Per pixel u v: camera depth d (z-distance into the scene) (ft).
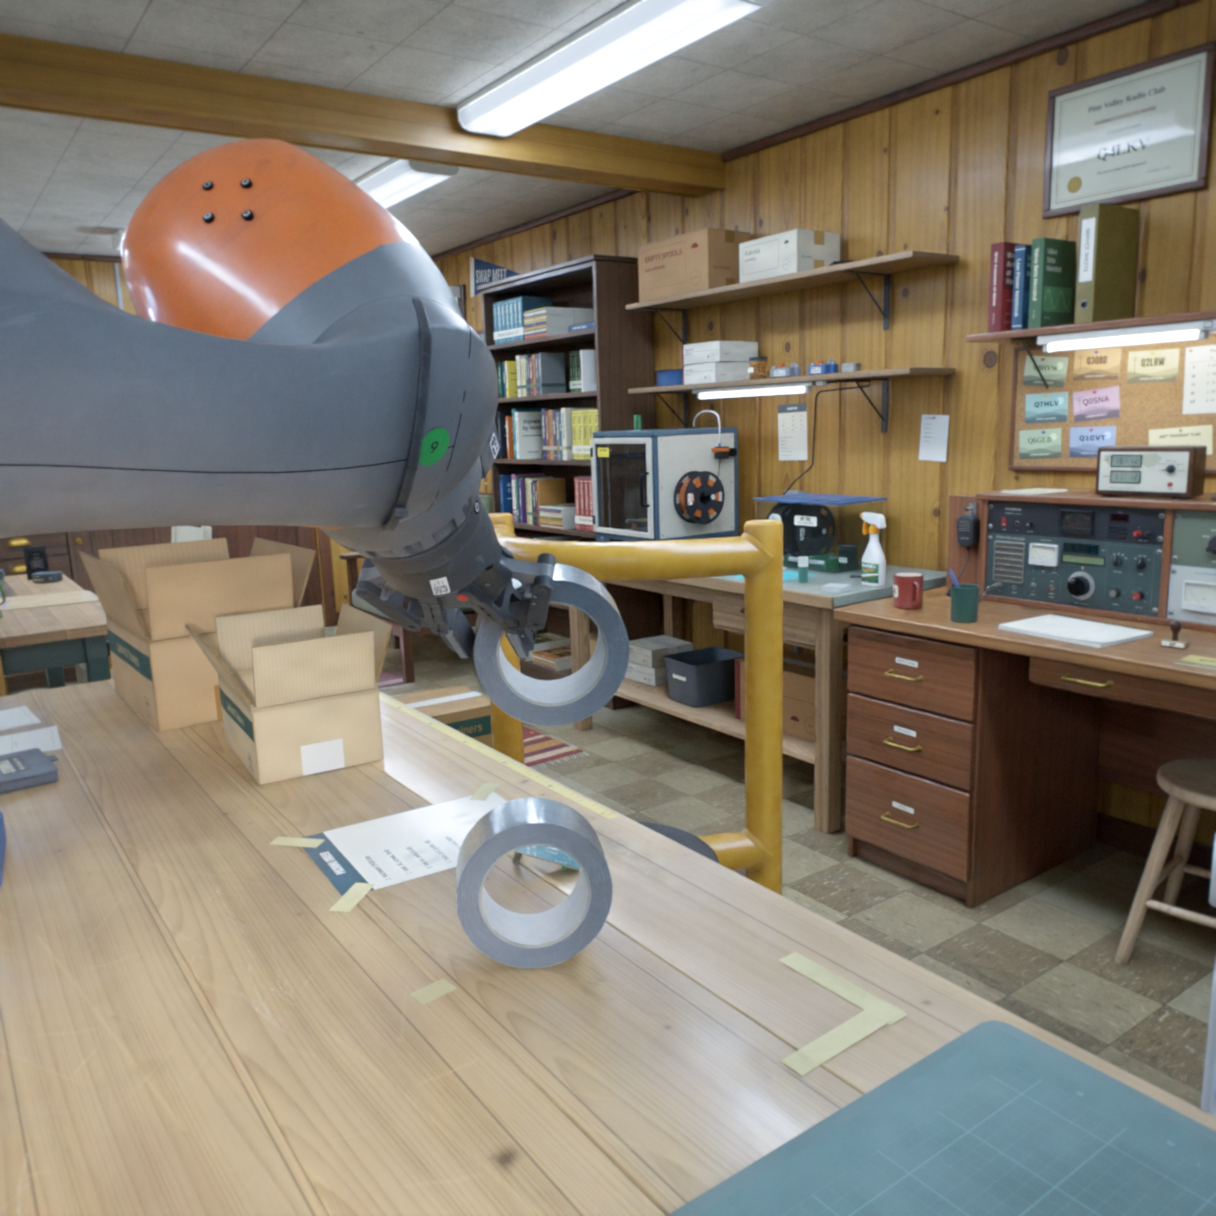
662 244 12.690
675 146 12.220
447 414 1.375
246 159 1.349
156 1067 2.031
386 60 9.080
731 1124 1.812
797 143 11.697
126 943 2.534
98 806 3.487
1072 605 8.607
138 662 4.449
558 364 15.384
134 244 1.342
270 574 4.510
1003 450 10.066
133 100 8.789
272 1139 1.813
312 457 1.256
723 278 12.245
